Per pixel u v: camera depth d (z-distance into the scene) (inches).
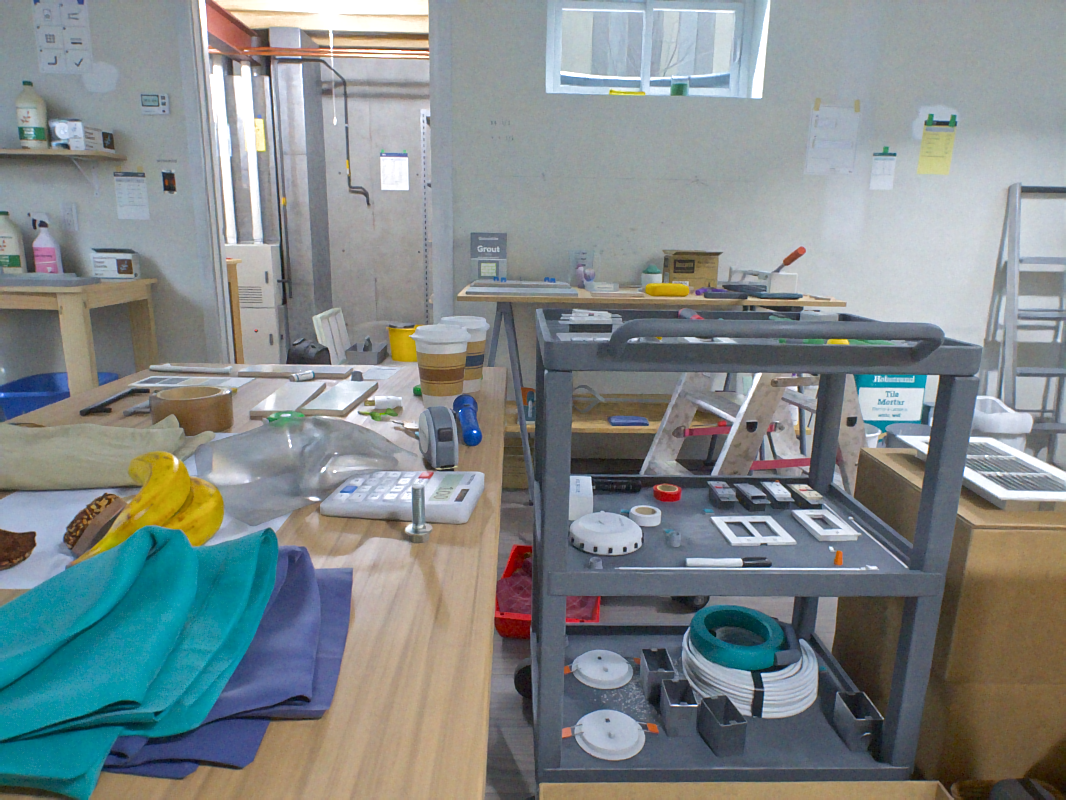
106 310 119.50
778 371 38.86
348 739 14.87
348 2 170.21
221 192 198.49
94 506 22.54
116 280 110.18
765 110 114.67
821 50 112.75
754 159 116.43
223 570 18.86
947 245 120.58
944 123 115.84
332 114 212.72
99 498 22.87
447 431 31.10
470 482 28.02
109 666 14.81
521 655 67.98
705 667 52.80
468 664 17.52
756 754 47.35
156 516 22.22
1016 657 44.81
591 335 43.52
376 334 228.77
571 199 117.18
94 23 109.13
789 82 113.76
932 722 47.27
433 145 119.30
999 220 119.81
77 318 99.35
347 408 41.48
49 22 108.91
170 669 15.53
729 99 114.13
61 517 25.85
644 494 56.35
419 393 45.74
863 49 112.88
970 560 43.27
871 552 46.66
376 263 223.44
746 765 45.18
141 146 113.51
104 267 113.76
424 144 182.77
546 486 40.15
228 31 177.32
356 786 13.62
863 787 42.51
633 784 42.05
